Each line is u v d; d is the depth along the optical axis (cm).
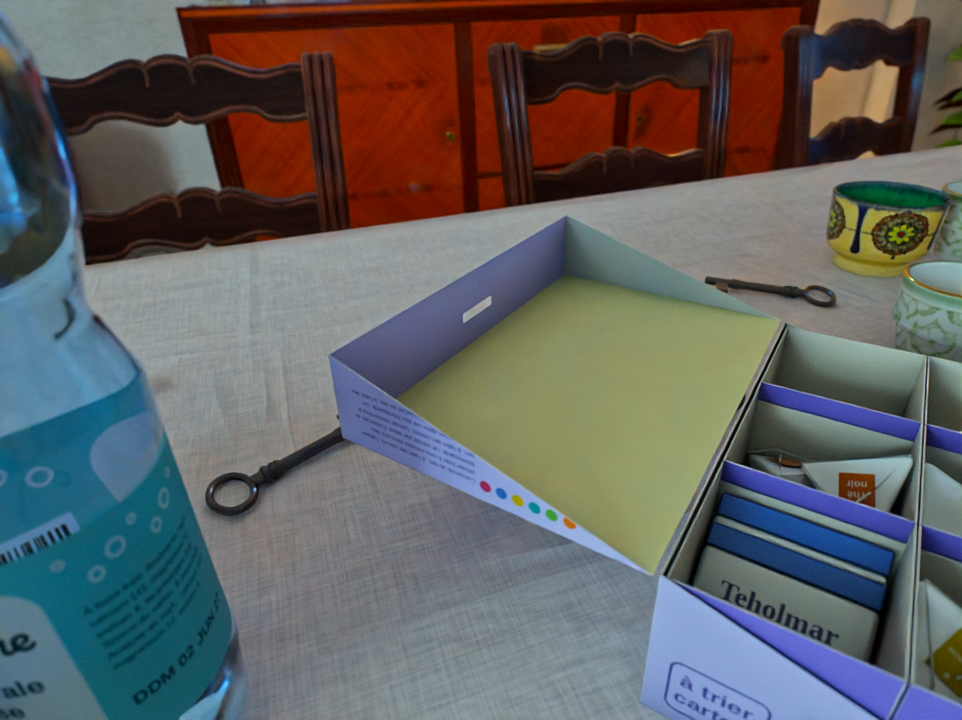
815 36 109.7
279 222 93.6
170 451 18.6
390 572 29.3
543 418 27.6
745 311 36.2
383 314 54.2
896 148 133.6
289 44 159.9
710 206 74.4
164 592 17.8
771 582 23.0
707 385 29.5
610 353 32.5
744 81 209.2
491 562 29.6
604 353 32.5
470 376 30.9
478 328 34.2
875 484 25.7
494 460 25.1
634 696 23.6
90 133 192.3
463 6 168.1
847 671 17.6
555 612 27.0
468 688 24.2
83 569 15.5
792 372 35.8
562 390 29.5
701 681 20.9
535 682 24.3
